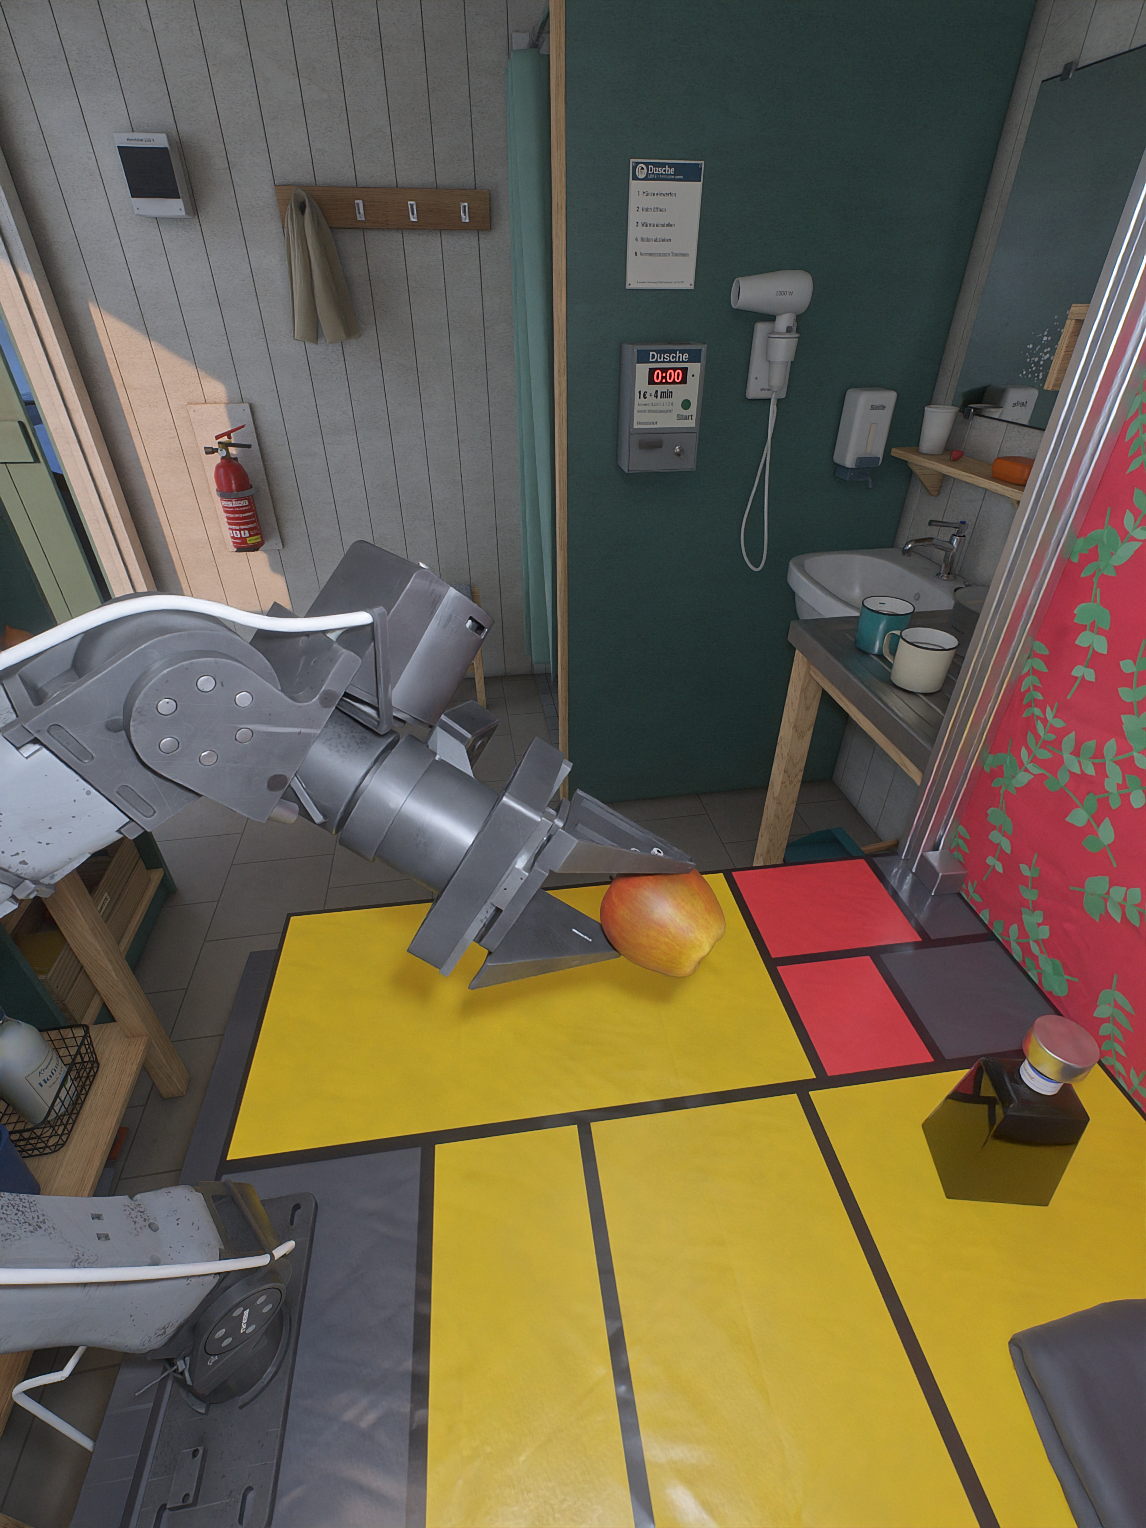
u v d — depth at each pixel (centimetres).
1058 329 137.0
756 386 164.7
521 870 28.8
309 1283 50.4
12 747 21.0
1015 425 150.6
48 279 209.2
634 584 190.1
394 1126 59.9
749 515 184.6
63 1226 32.8
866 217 151.4
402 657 29.1
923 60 138.1
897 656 112.0
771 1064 64.8
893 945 76.6
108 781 23.1
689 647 204.0
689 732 221.4
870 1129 59.7
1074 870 66.5
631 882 35.1
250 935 184.3
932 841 83.4
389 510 262.2
